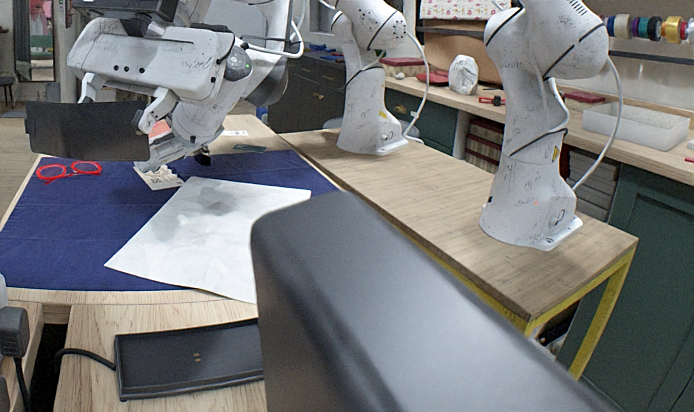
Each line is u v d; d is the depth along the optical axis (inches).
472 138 53.79
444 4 73.36
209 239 24.25
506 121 20.28
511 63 19.99
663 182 18.05
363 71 38.97
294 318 2.13
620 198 23.40
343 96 102.64
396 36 35.31
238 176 34.29
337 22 42.80
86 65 19.60
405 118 71.07
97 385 13.11
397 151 37.70
